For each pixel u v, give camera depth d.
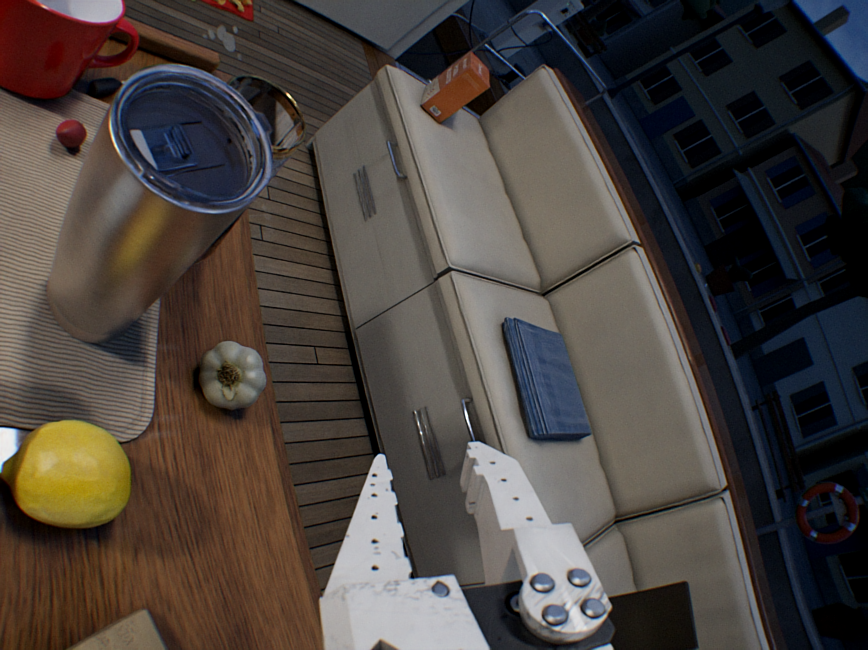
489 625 0.106
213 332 0.374
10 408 0.228
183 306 0.361
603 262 1.493
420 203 1.341
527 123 1.679
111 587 0.235
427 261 1.332
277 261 1.434
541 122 1.630
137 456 0.287
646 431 1.349
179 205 0.188
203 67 0.459
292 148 0.287
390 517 0.141
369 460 1.398
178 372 0.337
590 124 1.764
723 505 1.182
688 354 1.455
